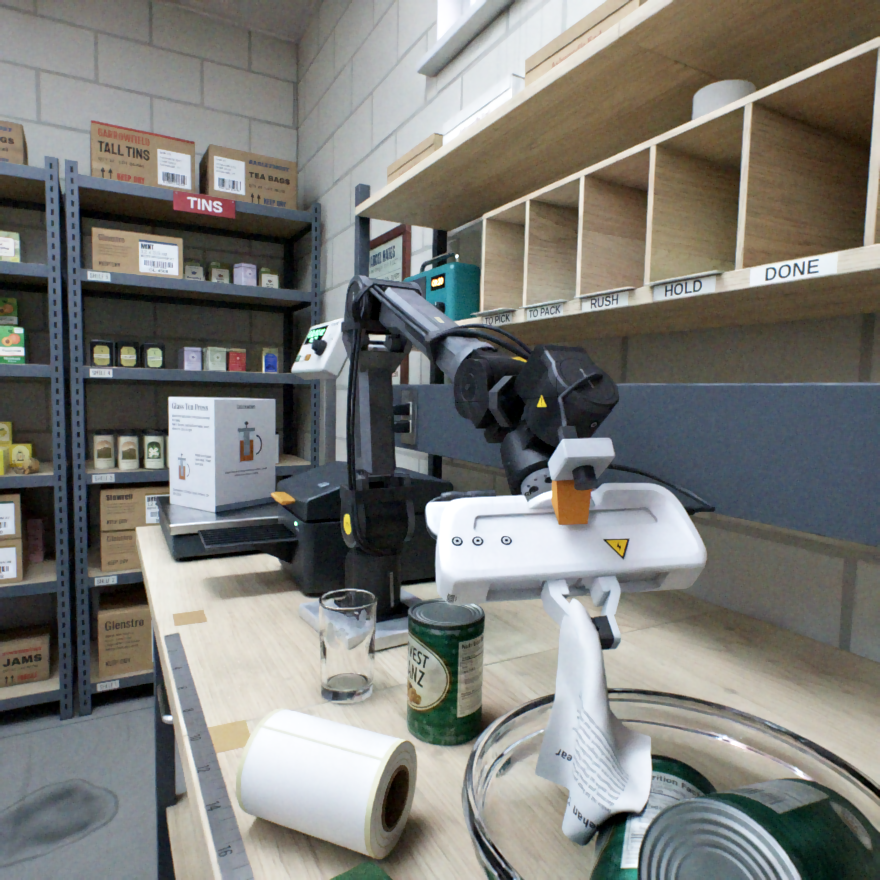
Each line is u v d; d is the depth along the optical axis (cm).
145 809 175.6
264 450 127.2
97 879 150.4
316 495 91.3
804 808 27.3
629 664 71.7
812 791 29.9
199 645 74.4
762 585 88.3
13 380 244.2
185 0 255.8
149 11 256.7
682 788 35.2
